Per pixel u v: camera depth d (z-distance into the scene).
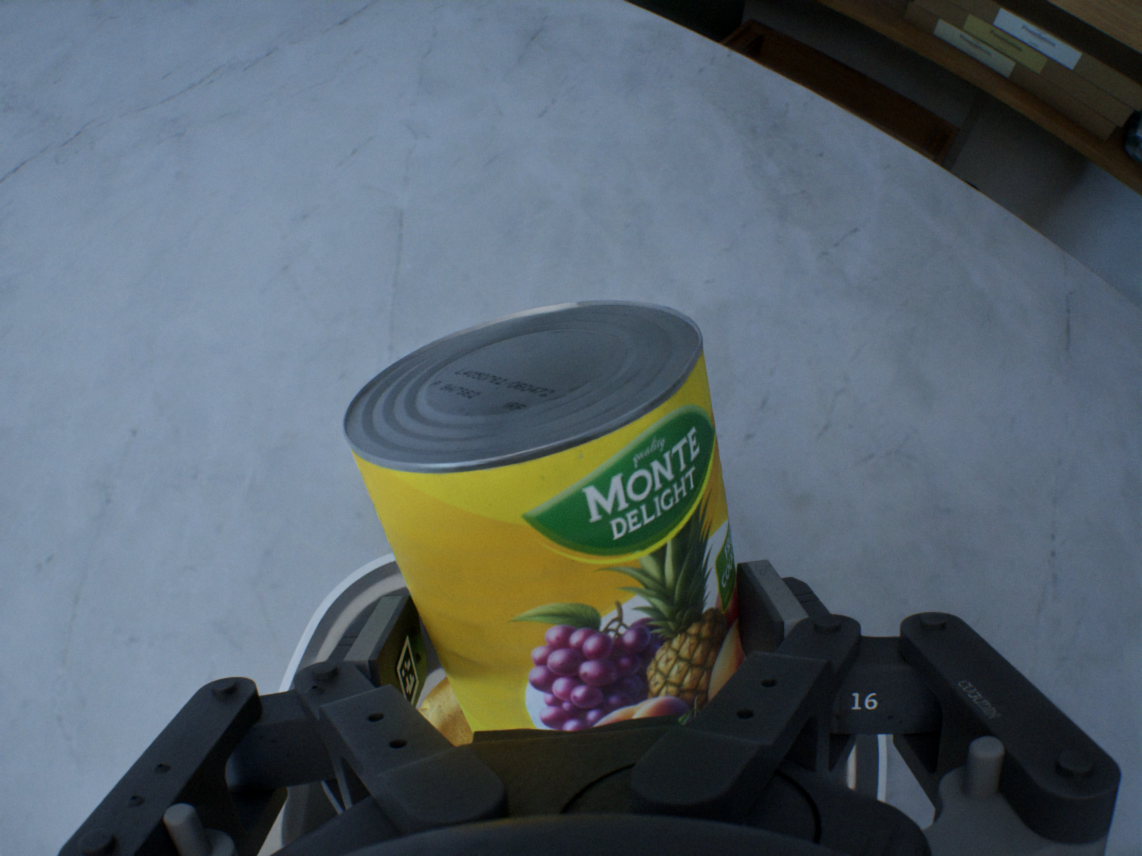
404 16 0.608
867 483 0.418
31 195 0.507
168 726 0.111
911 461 0.426
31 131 0.545
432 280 0.471
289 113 0.545
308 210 0.497
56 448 0.408
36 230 0.490
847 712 0.124
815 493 0.415
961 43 0.937
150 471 0.405
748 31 1.349
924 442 0.432
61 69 0.587
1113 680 0.363
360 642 0.146
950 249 0.505
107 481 0.401
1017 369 0.460
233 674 0.356
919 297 0.482
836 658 0.117
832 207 0.516
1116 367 0.466
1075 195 1.171
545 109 0.550
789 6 1.289
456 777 0.084
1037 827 0.074
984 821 0.079
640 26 0.608
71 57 0.596
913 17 0.960
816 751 0.106
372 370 0.440
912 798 0.337
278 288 0.466
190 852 0.086
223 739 0.109
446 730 0.311
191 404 0.426
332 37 0.593
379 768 0.091
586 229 0.495
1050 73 0.869
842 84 1.317
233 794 0.122
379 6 0.616
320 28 0.600
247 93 0.557
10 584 0.367
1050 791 0.072
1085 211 1.178
